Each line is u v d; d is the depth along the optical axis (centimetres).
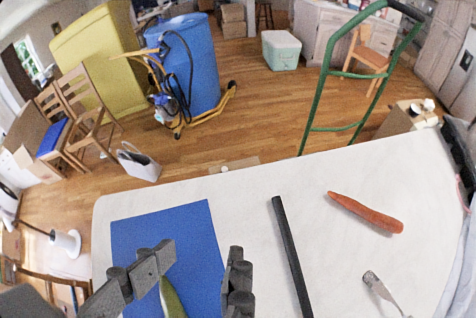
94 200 124.0
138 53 76.4
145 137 159.8
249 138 153.6
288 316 20.0
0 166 66.9
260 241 26.8
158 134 160.8
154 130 164.0
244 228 28.0
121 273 8.2
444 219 24.1
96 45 102.5
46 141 99.1
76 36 83.3
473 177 22.5
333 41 42.5
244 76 205.3
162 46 90.4
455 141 30.4
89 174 138.9
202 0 376.5
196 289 22.4
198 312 20.3
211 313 20.3
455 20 80.1
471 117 121.6
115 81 141.4
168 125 166.4
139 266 9.9
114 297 6.6
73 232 103.7
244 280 10.8
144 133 162.8
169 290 20.2
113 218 28.4
